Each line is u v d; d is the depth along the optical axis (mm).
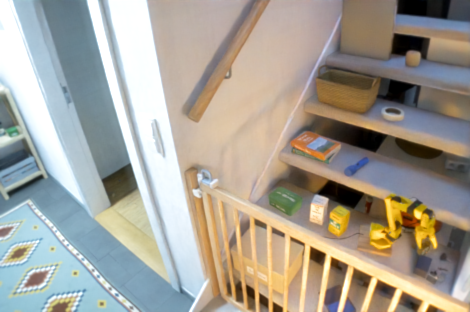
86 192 2274
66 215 2426
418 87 2723
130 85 1102
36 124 2355
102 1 982
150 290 1828
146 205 1471
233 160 1396
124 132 1262
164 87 985
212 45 1093
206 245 1366
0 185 2552
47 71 1816
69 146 2071
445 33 1522
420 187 1336
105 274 1935
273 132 1598
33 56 1726
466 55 1563
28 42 1682
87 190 2277
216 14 1062
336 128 2307
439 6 2274
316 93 1797
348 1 1632
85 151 2191
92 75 2373
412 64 1553
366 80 1626
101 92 2478
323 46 1765
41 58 1765
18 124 2816
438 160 1602
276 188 1699
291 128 1696
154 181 1333
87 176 2246
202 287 1490
